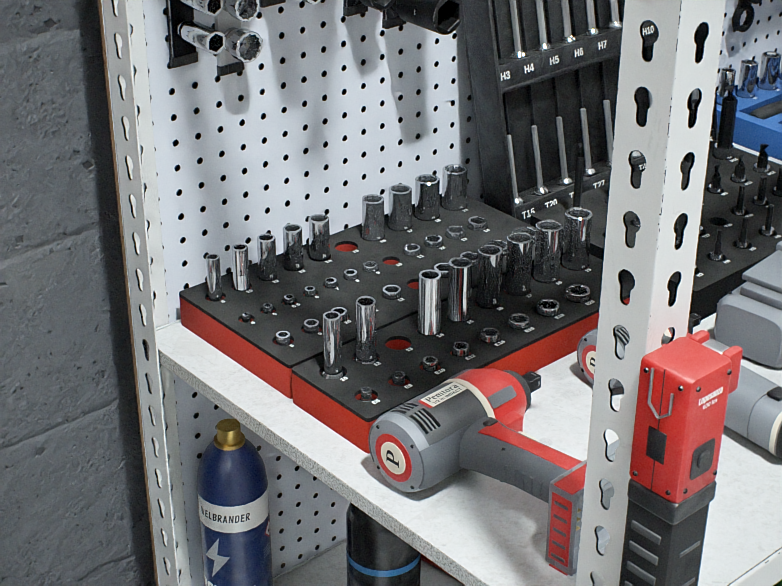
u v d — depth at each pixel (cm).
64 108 131.5
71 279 139.2
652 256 82.1
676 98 77.5
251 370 131.9
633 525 89.7
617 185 82.4
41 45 127.4
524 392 121.0
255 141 139.3
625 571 91.9
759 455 120.7
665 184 79.8
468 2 148.1
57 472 147.0
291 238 140.2
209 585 151.3
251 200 141.7
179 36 128.0
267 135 140.0
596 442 91.1
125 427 150.9
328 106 143.9
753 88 183.6
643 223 81.8
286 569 166.5
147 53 127.1
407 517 113.2
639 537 89.8
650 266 82.5
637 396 85.9
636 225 150.7
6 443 141.3
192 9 127.8
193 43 125.5
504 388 118.1
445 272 140.6
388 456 114.6
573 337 134.4
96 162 136.0
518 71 152.3
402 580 141.8
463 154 160.0
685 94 77.9
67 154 133.5
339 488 118.2
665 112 77.9
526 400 121.2
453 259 132.0
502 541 110.6
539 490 110.1
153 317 133.7
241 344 131.7
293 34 137.4
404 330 131.8
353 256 144.7
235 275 137.9
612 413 89.0
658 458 85.9
